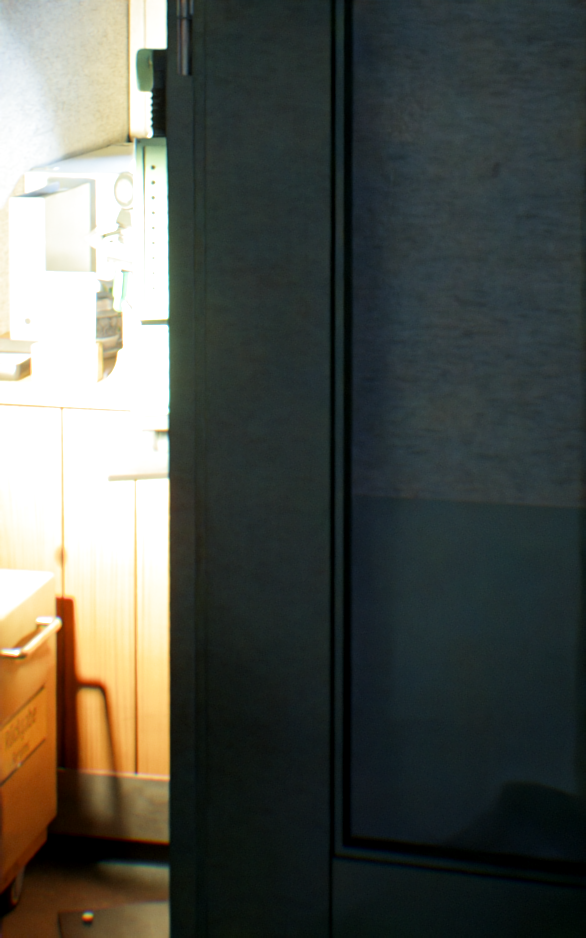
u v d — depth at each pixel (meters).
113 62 5.338
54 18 4.922
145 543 4.122
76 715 4.176
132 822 4.161
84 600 4.157
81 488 4.142
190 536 1.999
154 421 3.621
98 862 4.234
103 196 4.702
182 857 2.022
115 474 3.532
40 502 4.161
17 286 4.395
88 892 4.102
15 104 4.692
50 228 4.410
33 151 4.804
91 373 4.125
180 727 2.013
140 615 4.134
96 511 4.139
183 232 1.980
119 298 4.146
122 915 3.977
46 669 4.026
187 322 1.985
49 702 4.045
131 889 4.115
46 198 4.385
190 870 2.021
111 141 5.333
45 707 4.021
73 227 4.547
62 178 4.720
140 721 4.149
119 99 5.389
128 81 5.457
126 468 3.571
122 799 4.162
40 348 4.136
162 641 4.128
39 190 4.544
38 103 4.830
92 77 5.186
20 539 4.175
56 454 4.148
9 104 4.657
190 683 2.008
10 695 3.847
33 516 4.166
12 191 4.683
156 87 3.582
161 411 3.618
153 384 3.609
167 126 1.976
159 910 3.998
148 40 5.425
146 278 3.597
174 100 1.973
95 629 4.156
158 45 5.421
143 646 4.137
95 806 4.175
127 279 4.158
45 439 4.150
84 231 4.616
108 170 4.768
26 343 4.377
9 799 3.851
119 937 3.891
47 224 4.393
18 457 4.165
